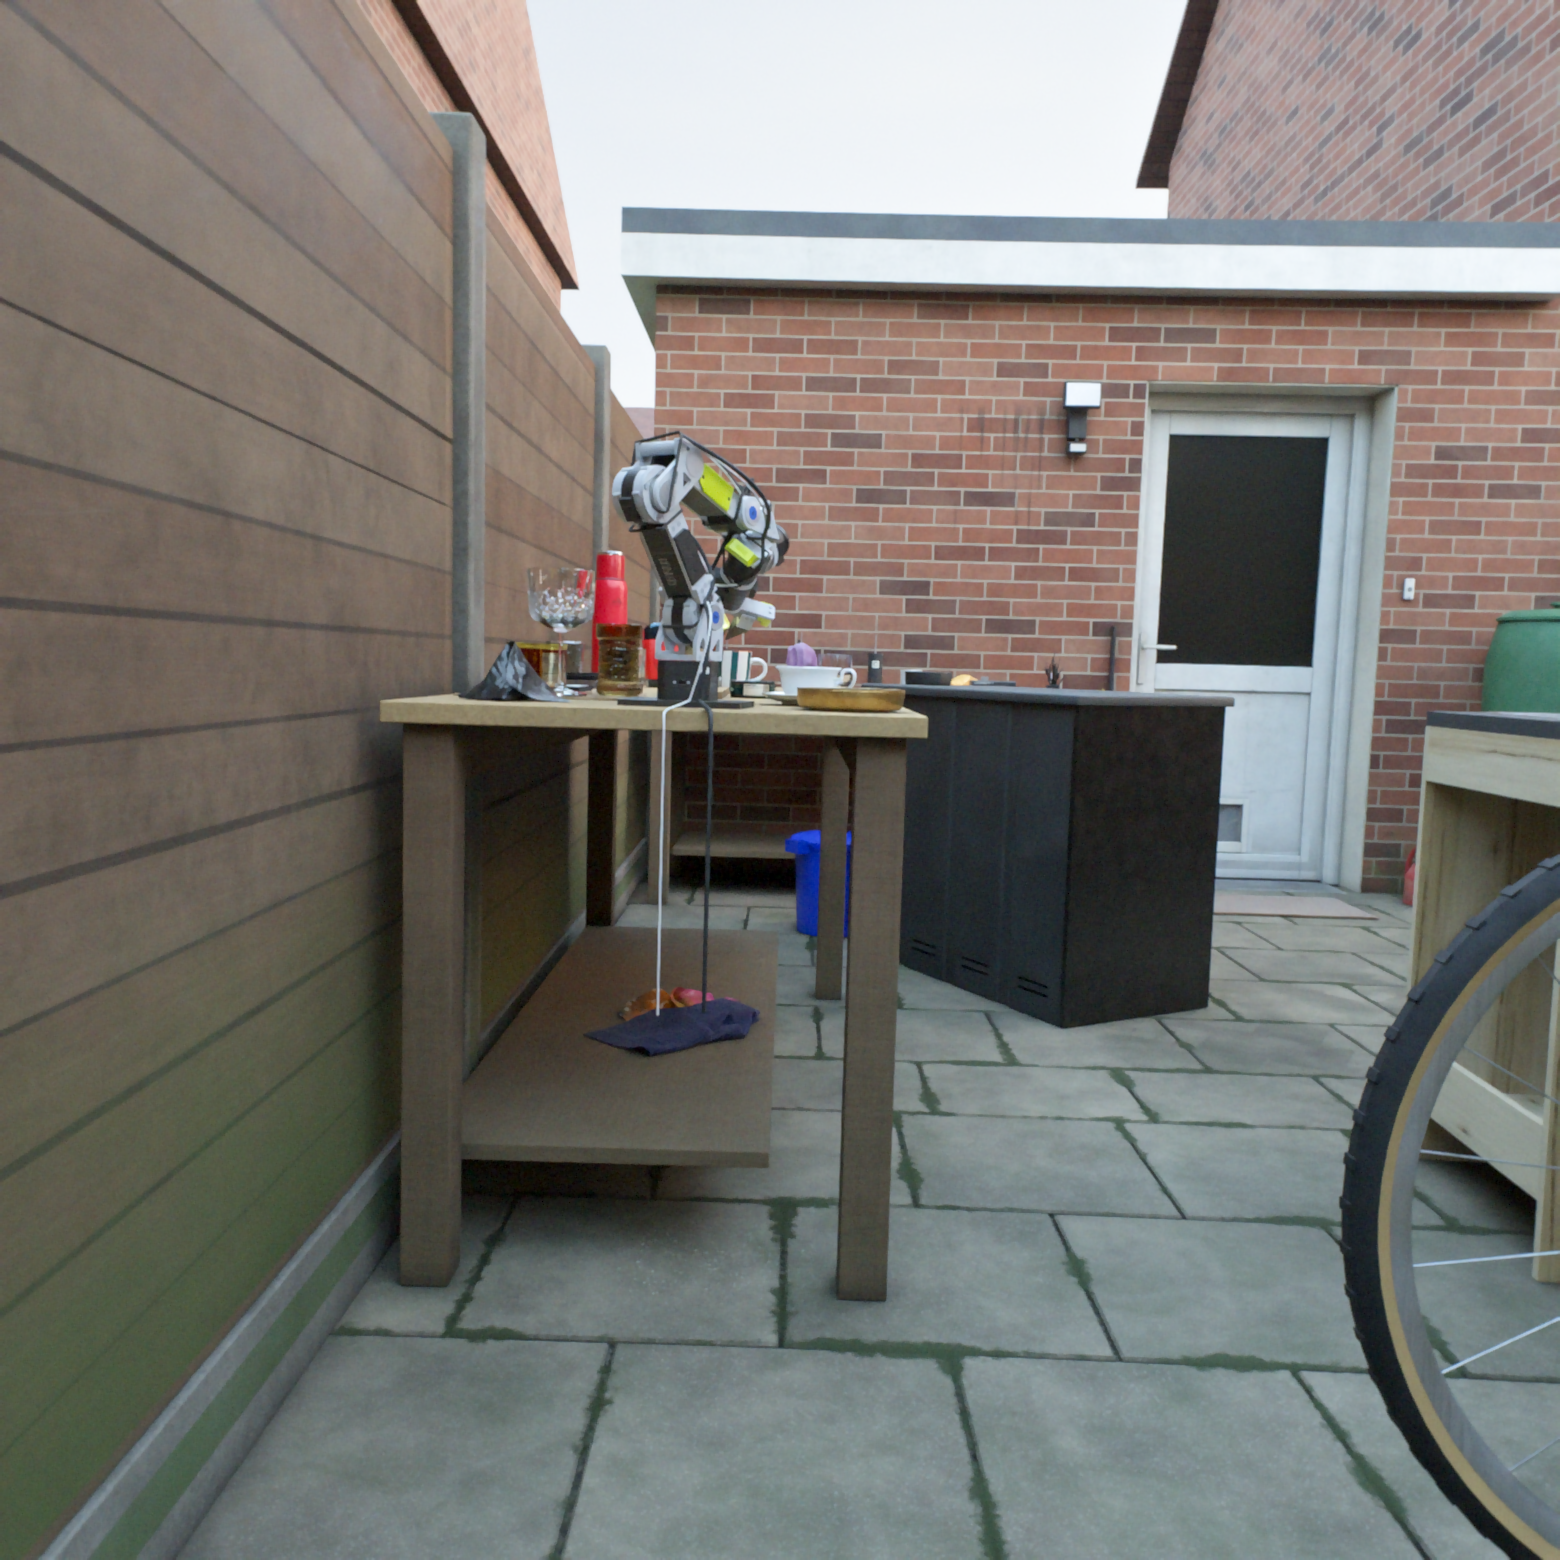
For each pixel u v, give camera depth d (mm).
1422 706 5372
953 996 3533
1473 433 5271
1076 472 5307
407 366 1935
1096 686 5384
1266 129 8487
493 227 2449
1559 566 5313
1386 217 6702
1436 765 2345
